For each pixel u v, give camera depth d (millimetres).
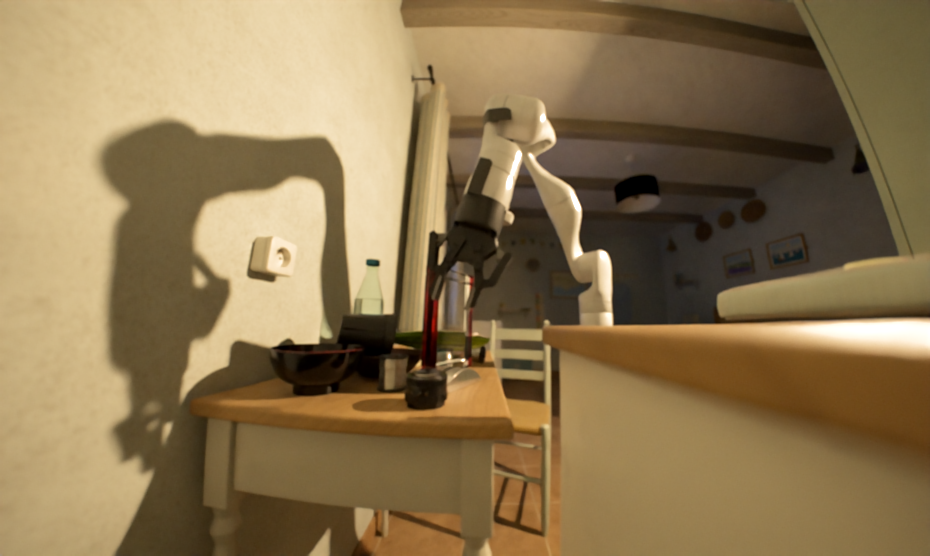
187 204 315
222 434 313
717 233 3325
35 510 177
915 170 457
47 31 179
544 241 4577
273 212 480
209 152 341
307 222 586
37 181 177
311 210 599
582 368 256
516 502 1131
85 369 206
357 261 844
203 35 306
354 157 799
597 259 716
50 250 185
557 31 1305
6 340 165
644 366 132
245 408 304
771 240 2578
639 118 1898
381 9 912
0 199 162
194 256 329
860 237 1770
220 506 293
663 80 1552
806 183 2189
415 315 1154
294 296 546
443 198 1494
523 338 1484
